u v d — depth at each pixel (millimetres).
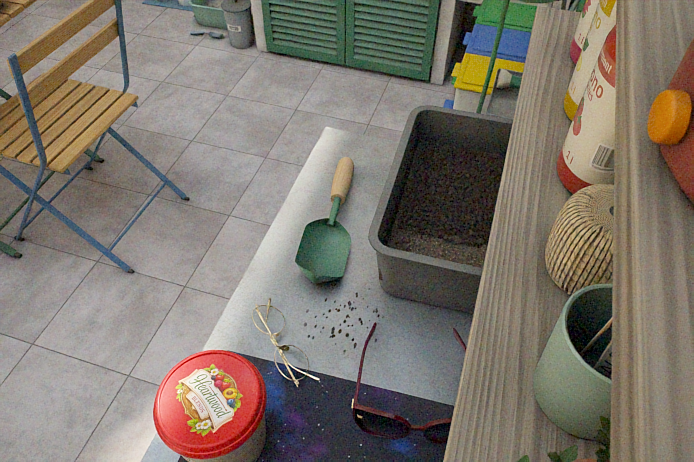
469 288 708
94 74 2631
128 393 1590
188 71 2650
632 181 163
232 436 535
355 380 698
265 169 2207
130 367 1643
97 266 1886
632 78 196
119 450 1485
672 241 146
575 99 559
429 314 763
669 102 149
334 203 850
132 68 2664
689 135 149
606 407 320
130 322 1743
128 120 2404
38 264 1890
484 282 443
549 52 665
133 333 1718
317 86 2578
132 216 2039
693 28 217
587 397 322
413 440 648
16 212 1929
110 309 1774
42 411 1554
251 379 577
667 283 137
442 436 651
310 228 826
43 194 2108
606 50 425
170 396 564
